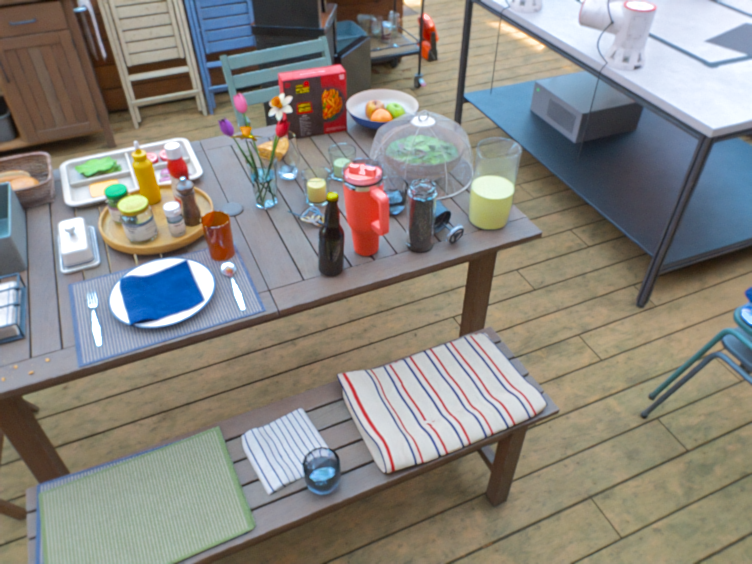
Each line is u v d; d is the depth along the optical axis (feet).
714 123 6.561
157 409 7.100
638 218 8.609
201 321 4.750
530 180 10.737
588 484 6.384
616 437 6.812
